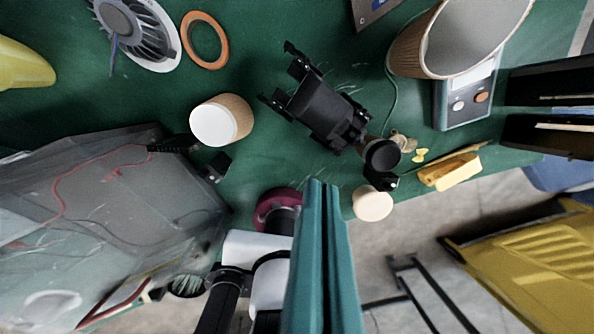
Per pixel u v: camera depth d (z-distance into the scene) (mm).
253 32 319
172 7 307
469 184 1371
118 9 270
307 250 89
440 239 1553
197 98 364
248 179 453
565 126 342
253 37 322
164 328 2138
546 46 350
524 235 1302
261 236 325
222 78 349
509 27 243
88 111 376
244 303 2028
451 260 1740
